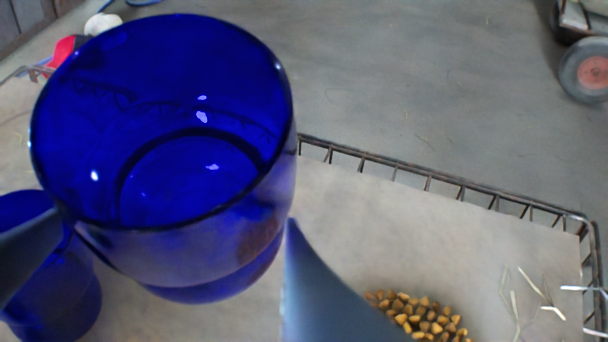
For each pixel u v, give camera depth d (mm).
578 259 426
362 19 2456
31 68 630
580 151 1798
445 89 2035
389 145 1747
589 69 1944
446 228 446
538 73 2202
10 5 1994
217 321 367
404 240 434
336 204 461
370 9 2550
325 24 2389
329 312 95
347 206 460
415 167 527
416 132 1811
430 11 2591
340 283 109
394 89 2008
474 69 2175
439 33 2406
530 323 376
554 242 440
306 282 108
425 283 402
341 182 482
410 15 2532
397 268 412
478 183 512
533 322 377
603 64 1906
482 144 1785
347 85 2007
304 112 1858
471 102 1979
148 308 370
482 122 1885
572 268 418
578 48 1889
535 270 416
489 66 2207
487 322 377
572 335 368
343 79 2038
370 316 94
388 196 472
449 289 398
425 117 1882
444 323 365
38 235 139
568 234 448
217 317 369
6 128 514
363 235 436
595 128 1918
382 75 2080
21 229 133
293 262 120
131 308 369
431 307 385
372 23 2430
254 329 364
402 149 1736
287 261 124
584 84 1990
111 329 354
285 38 2263
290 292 106
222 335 358
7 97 556
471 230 446
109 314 363
